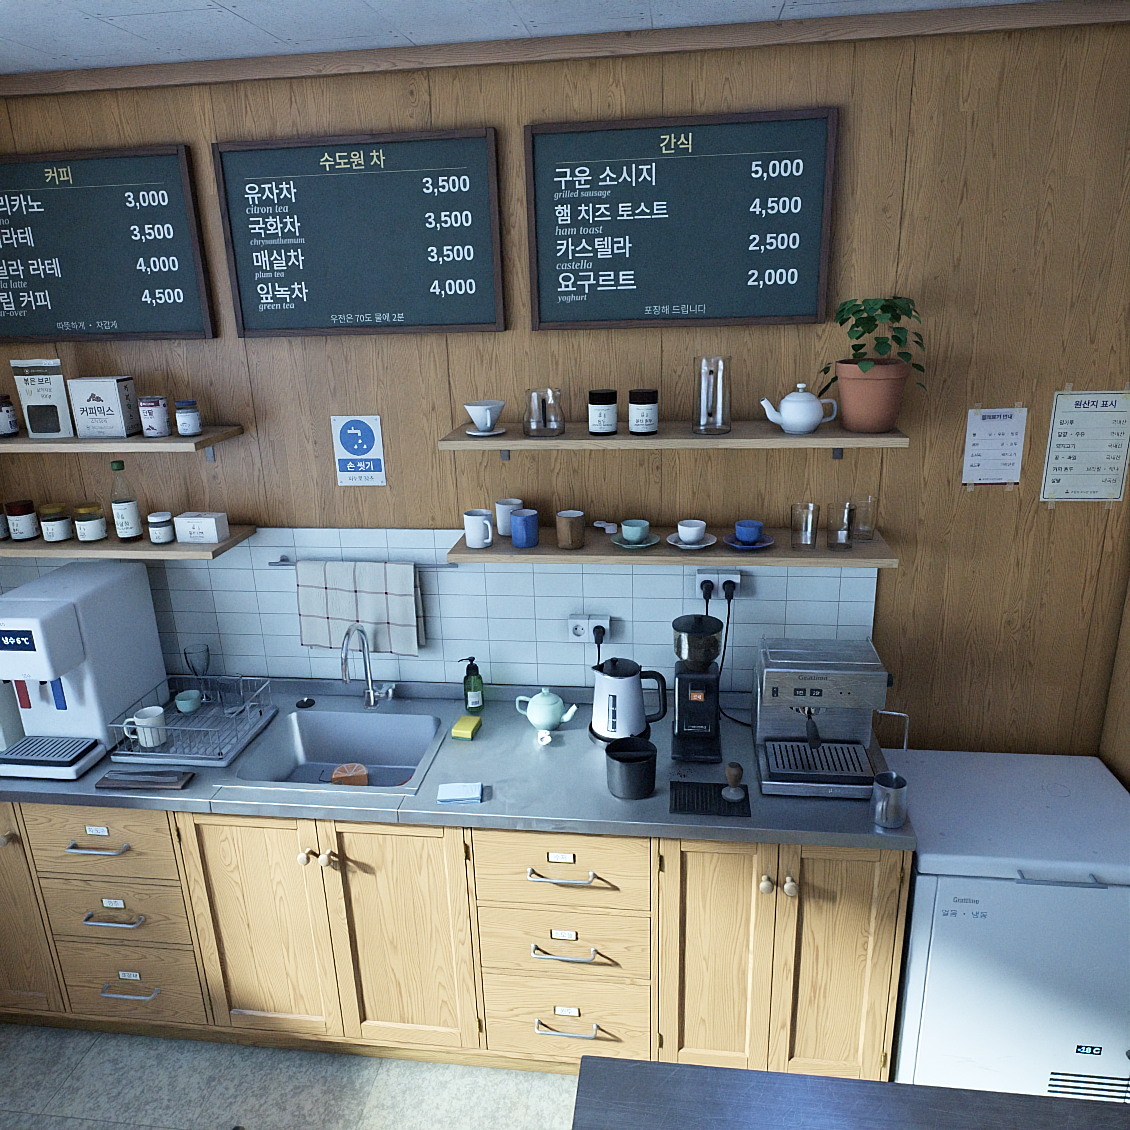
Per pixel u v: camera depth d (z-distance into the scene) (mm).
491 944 2350
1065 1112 1079
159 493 2748
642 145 2238
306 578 2691
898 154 2190
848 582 2531
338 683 2839
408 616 2686
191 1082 2523
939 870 2119
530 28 2111
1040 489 2392
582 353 2443
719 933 2254
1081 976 2157
